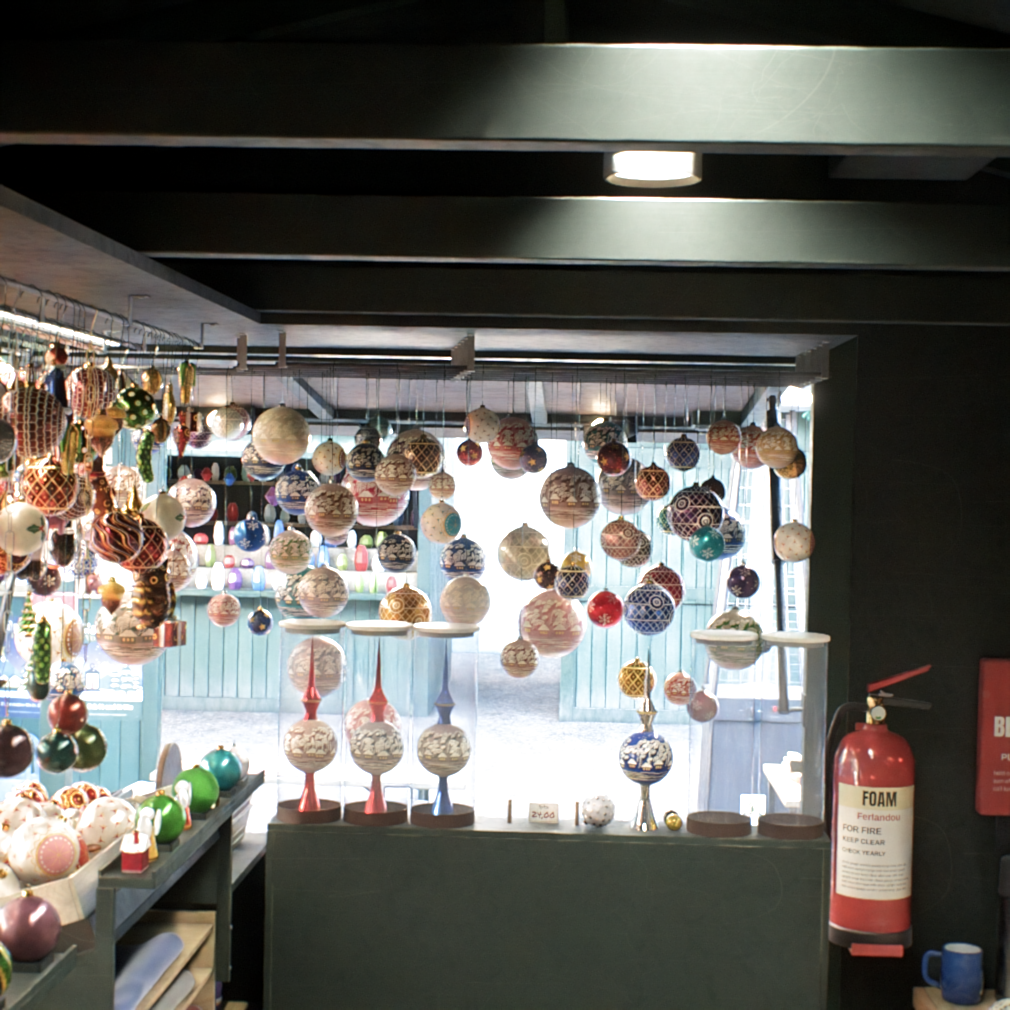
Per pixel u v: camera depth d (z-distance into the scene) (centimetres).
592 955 272.2
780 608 330.2
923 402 317.9
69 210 197.5
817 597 319.7
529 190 320.5
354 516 284.7
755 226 193.8
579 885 272.0
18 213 155.5
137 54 126.3
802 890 270.4
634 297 264.3
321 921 274.1
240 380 378.6
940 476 318.1
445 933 273.2
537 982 272.7
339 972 274.1
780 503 340.4
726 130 124.4
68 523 271.5
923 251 193.0
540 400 379.2
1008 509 317.6
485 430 282.1
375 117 125.6
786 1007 270.9
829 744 309.4
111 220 197.3
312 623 275.5
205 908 250.4
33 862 192.3
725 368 328.3
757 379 296.1
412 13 292.4
